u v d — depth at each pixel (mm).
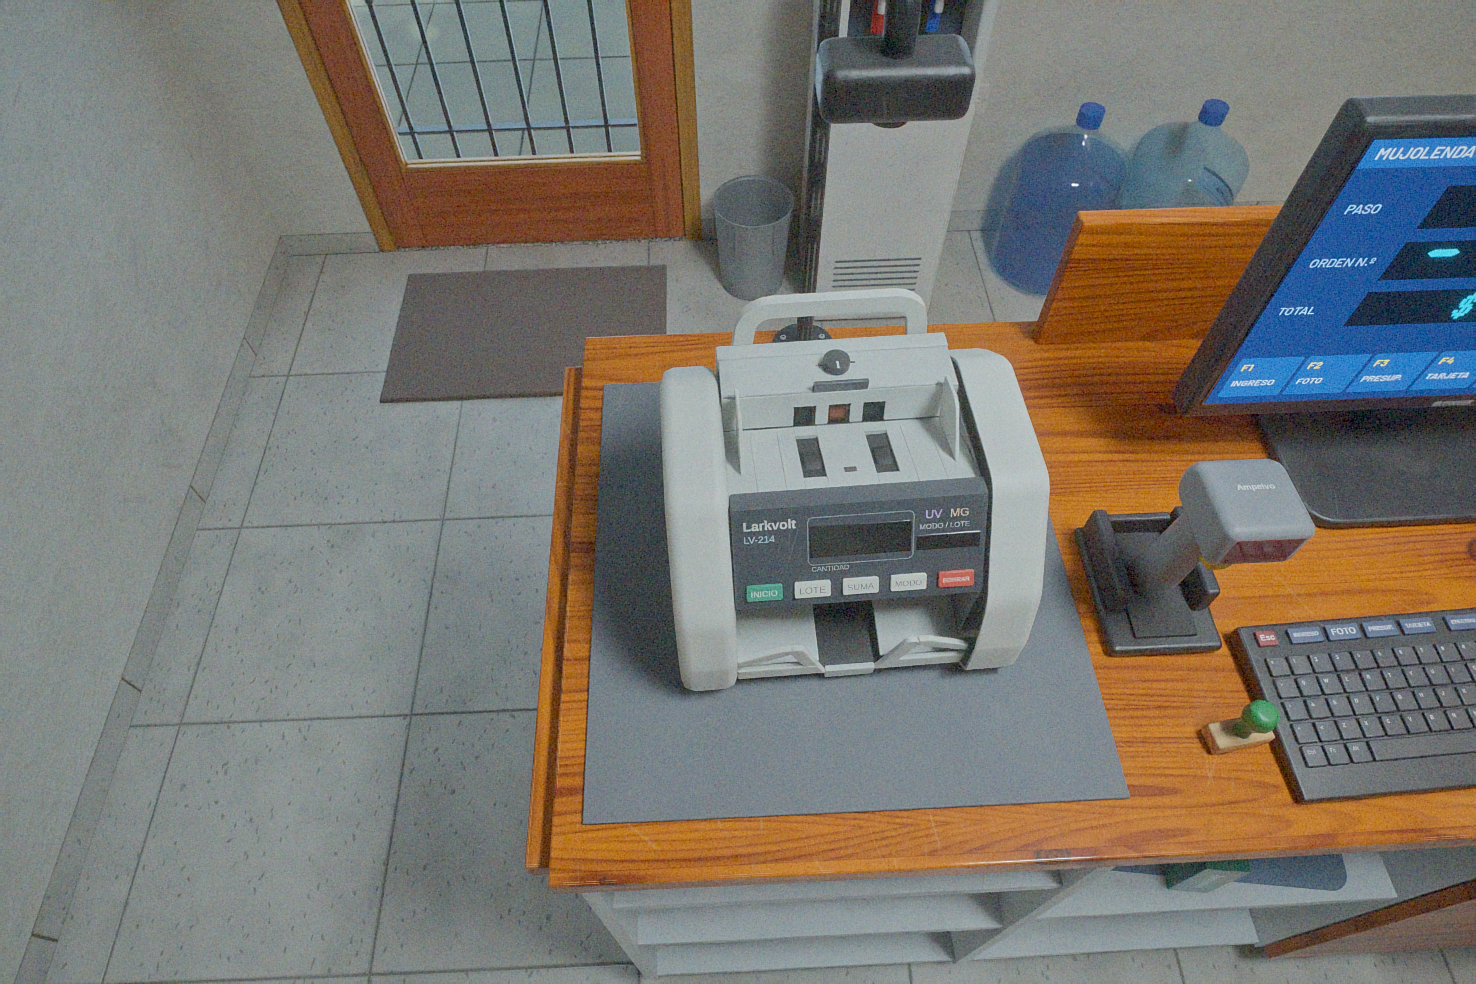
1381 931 1203
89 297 1685
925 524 668
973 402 700
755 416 723
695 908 1170
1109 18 2057
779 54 2097
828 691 777
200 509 2019
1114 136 2315
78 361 1649
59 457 1591
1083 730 755
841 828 716
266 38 2010
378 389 2232
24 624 1494
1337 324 733
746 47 2080
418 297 2401
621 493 896
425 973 1503
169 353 1932
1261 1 2037
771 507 656
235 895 1572
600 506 888
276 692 1785
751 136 2272
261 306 2332
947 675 784
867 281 2222
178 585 1924
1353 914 1205
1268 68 2174
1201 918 1447
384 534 1992
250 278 2289
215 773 1694
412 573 1936
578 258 2495
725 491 661
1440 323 737
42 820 1513
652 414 953
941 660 763
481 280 2436
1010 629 715
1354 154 599
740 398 709
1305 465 893
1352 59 2162
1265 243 689
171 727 1746
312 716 1757
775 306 712
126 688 1740
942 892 943
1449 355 771
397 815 1648
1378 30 2104
